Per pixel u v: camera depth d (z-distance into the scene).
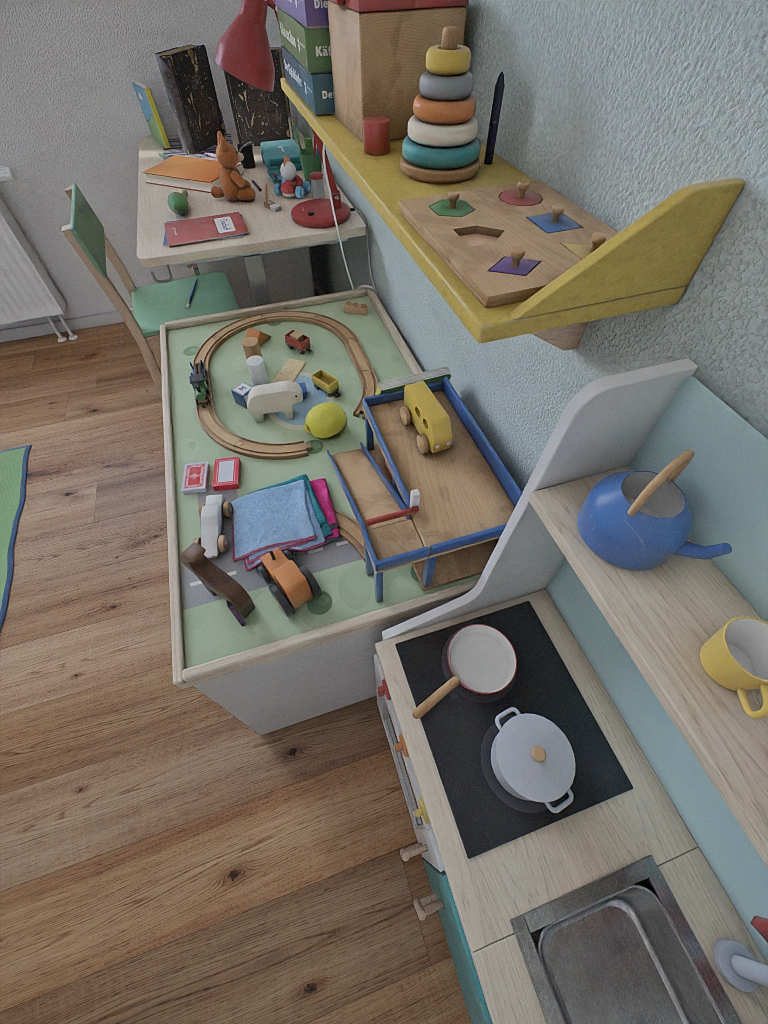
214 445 0.977
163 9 1.496
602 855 0.544
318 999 0.834
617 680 0.625
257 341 1.075
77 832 0.988
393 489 0.765
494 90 0.537
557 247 0.424
